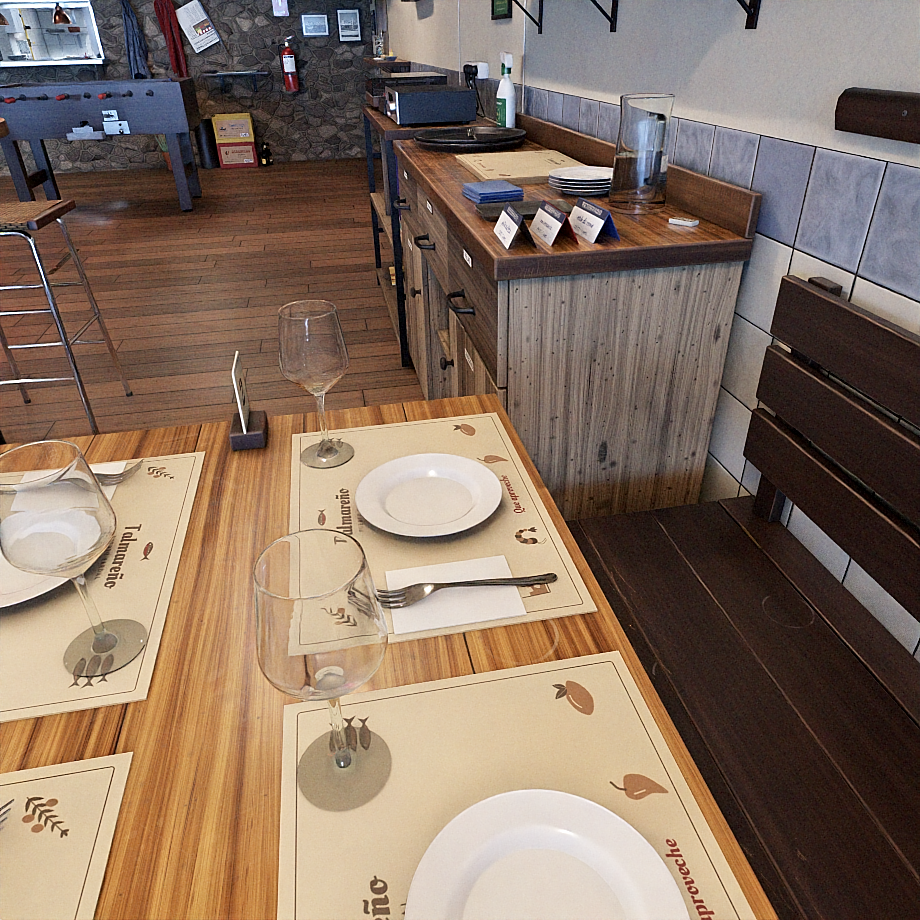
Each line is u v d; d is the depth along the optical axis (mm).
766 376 1143
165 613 645
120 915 424
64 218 5682
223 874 444
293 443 911
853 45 941
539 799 463
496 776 496
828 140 1008
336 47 7593
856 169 961
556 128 2020
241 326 3436
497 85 2752
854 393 1015
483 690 561
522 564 693
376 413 982
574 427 1316
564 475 1369
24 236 2146
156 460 882
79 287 4053
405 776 497
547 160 1830
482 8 2842
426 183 1728
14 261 4579
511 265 1117
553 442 1324
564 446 1334
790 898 695
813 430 1042
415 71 4818
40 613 649
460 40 3313
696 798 480
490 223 1306
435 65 4037
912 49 850
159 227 5324
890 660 951
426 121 2535
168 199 6267
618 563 1137
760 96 1148
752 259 1222
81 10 9907
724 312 1250
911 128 843
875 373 908
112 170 7787
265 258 4496
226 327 3429
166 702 561
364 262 4361
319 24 7443
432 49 4073
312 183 6789
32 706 558
